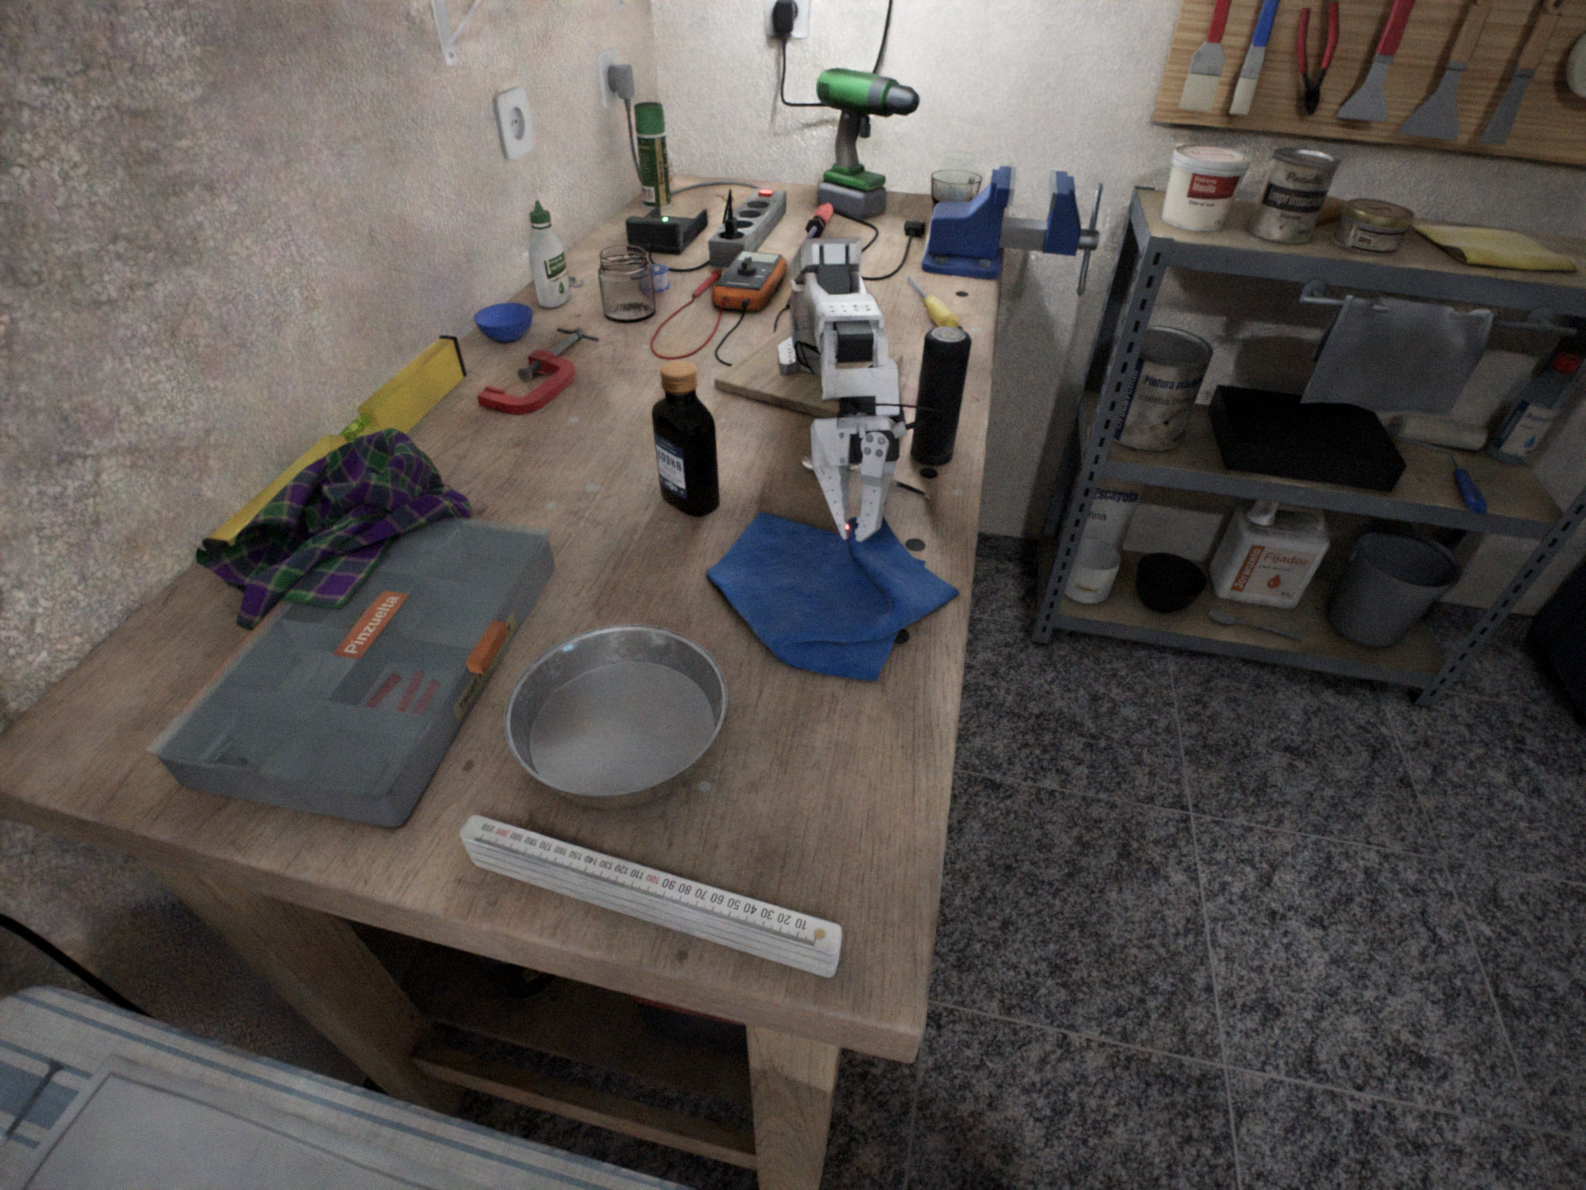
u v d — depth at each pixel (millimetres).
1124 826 1524
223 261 709
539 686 577
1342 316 1212
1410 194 1379
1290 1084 1192
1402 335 1204
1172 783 1596
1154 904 1408
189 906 717
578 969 482
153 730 574
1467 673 1820
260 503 696
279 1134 404
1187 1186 1097
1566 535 1411
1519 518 1416
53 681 620
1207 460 1535
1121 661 1841
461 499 764
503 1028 1019
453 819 525
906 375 983
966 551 735
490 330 1013
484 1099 1172
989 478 1961
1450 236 1286
